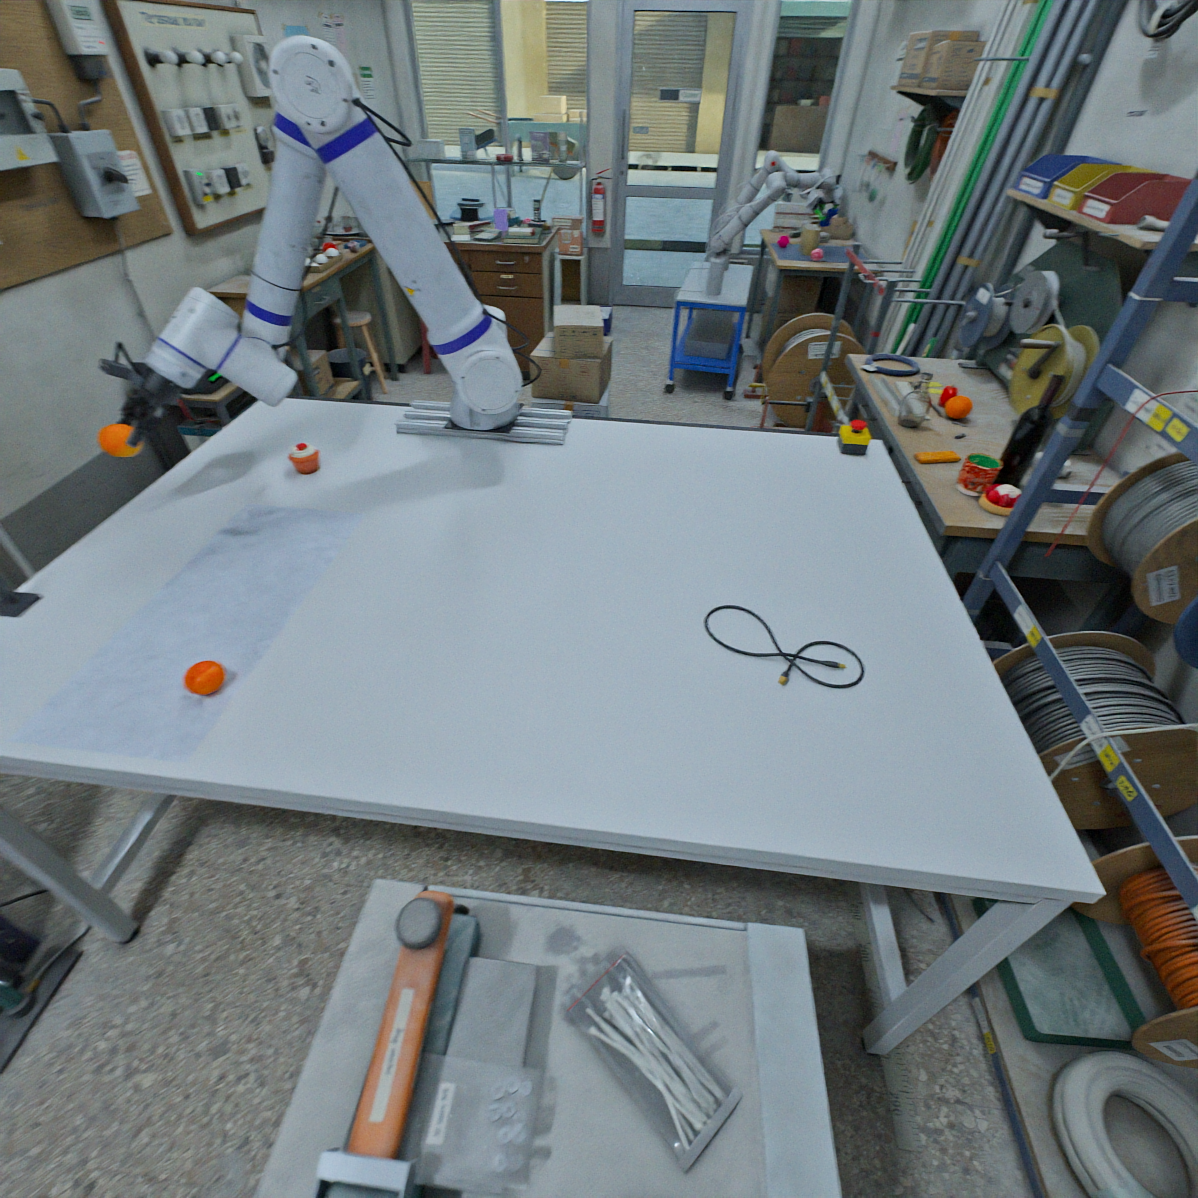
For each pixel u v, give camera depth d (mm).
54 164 2185
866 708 1046
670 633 1175
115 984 1485
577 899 1653
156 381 1293
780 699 1057
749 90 4574
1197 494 1121
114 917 1491
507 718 1017
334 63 1062
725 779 937
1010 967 1405
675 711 1034
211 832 1778
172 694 1043
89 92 2293
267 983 1492
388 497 1519
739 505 1519
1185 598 1180
